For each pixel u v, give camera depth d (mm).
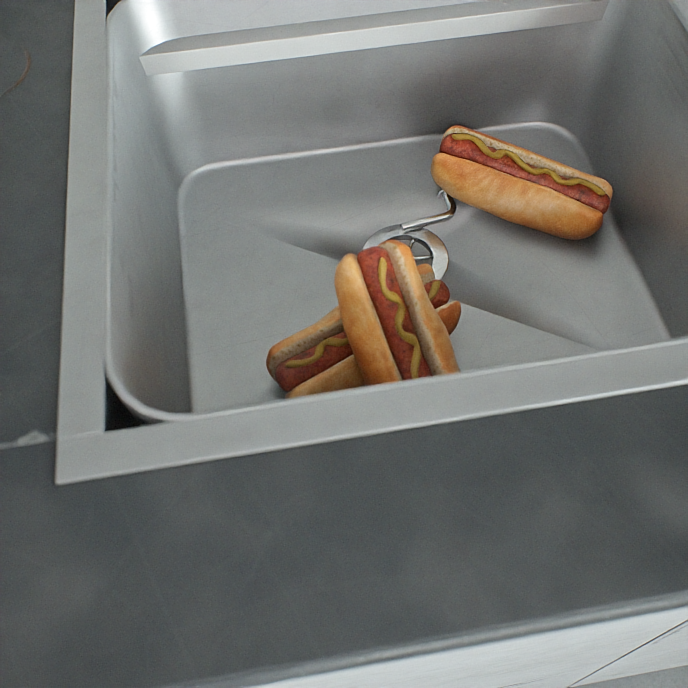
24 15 527
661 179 561
